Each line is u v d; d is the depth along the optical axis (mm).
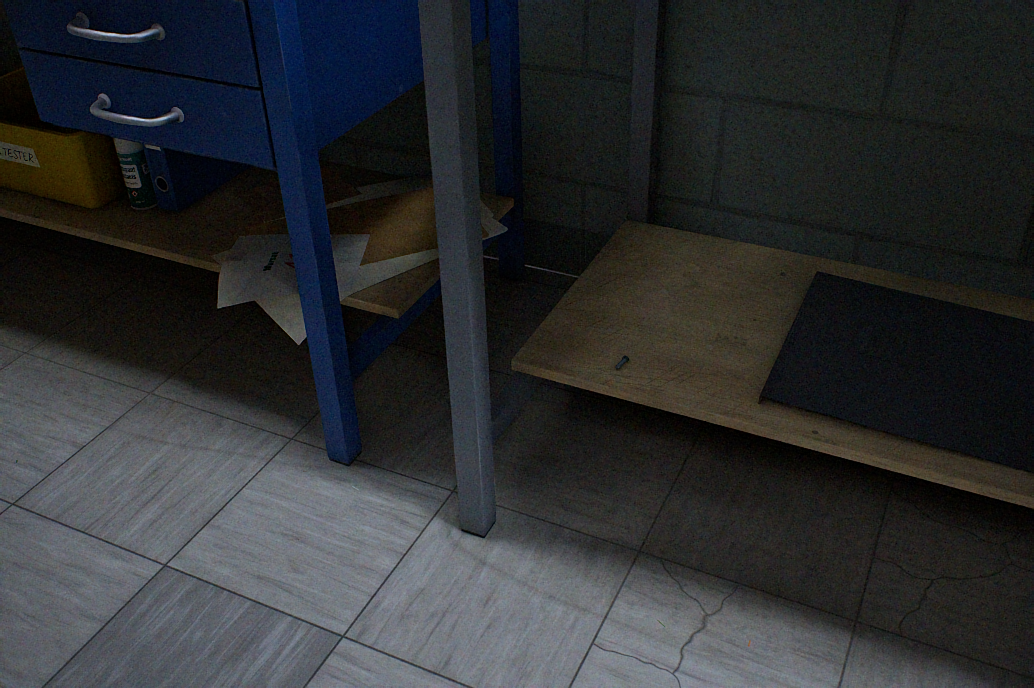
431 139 1120
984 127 1552
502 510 1507
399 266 1723
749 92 1684
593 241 1981
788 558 1416
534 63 1829
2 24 2385
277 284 1689
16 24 1384
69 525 1503
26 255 2171
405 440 1643
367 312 1957
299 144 1283
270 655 1302
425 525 1486
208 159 1948
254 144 1310
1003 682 1243
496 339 1872
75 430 1684
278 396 1747
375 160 2112
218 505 1530
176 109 1333
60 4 1328
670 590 1374
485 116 1935
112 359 1849
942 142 1591
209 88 1292
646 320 1574
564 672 1270
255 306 1984
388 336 1625
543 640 1311
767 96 1674
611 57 1757
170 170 1863
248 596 1383
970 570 1390
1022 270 1643
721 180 1792
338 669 1282
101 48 1338
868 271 1677
